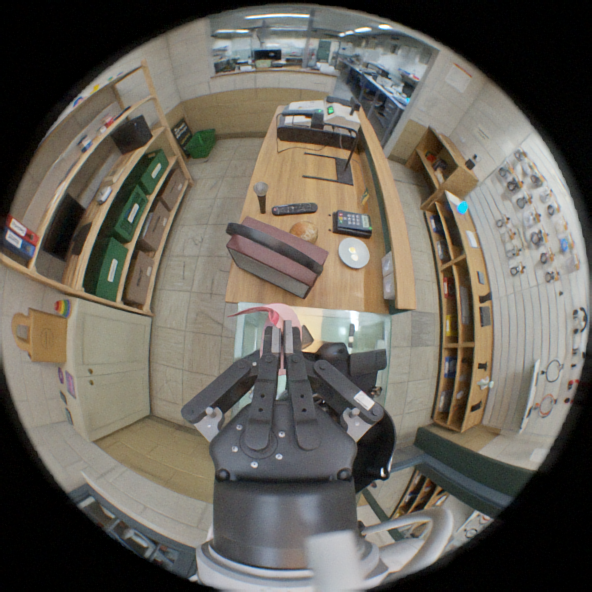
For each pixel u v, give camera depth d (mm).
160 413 1278
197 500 476
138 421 1036
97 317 746
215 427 93
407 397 1457
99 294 788
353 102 537
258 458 76
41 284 366
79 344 564
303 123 690
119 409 830
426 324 1606
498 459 326
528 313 643
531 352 546
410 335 1574
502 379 824
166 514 280
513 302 837
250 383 129
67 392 438
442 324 1579
